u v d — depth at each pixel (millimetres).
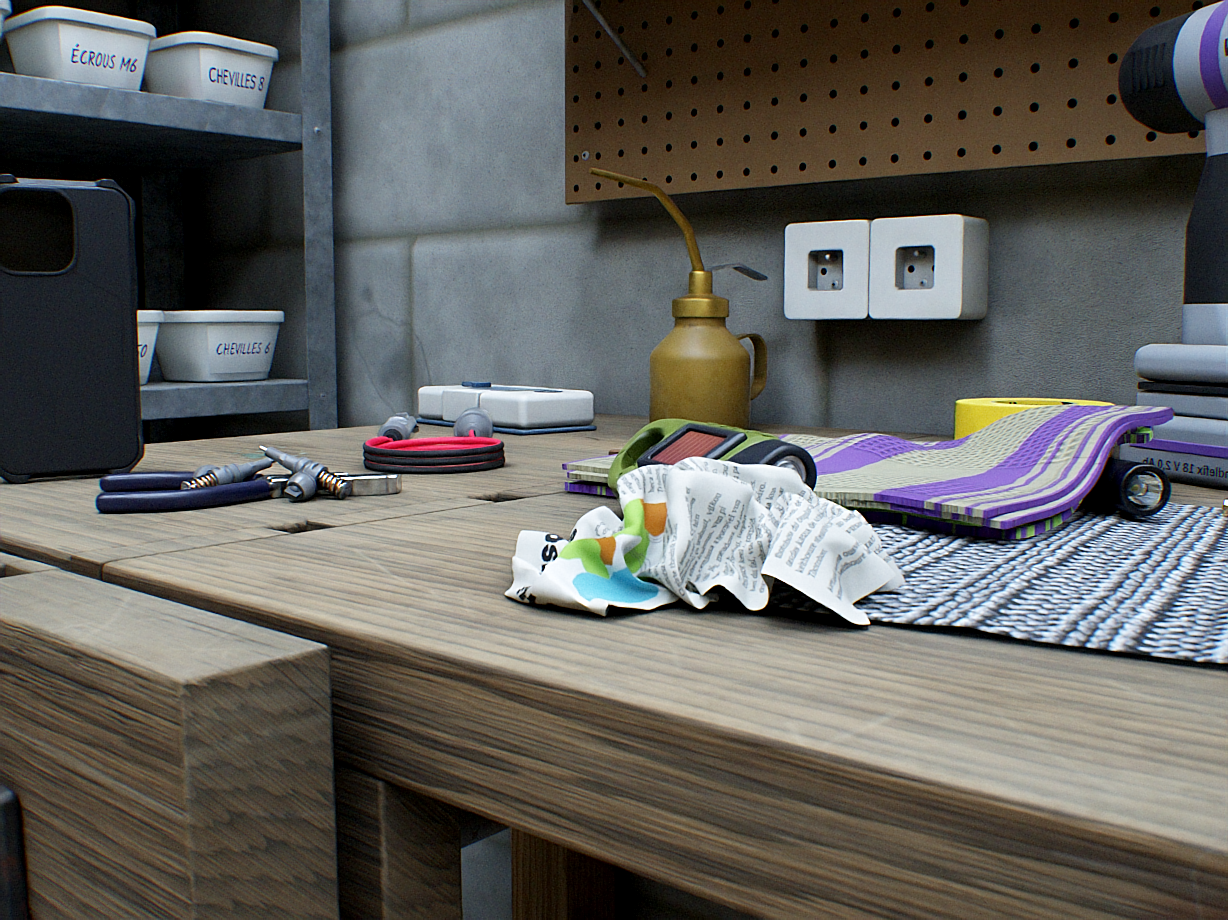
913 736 238
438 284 1251
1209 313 613
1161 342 799
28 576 389
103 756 303
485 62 1181
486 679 291
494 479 636
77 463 633
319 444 823
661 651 301
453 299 1238
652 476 370
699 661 292
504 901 1269
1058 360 845
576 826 276
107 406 639
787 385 991
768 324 998
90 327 630
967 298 849
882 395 937
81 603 351
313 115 1276
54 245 1424
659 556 358
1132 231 805
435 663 303
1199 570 386
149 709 285
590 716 270
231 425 1525
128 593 365
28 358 615
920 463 557
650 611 343
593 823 272
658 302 1070
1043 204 844
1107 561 401
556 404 902
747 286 1008
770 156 931
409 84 1254
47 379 621
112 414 641
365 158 1310
